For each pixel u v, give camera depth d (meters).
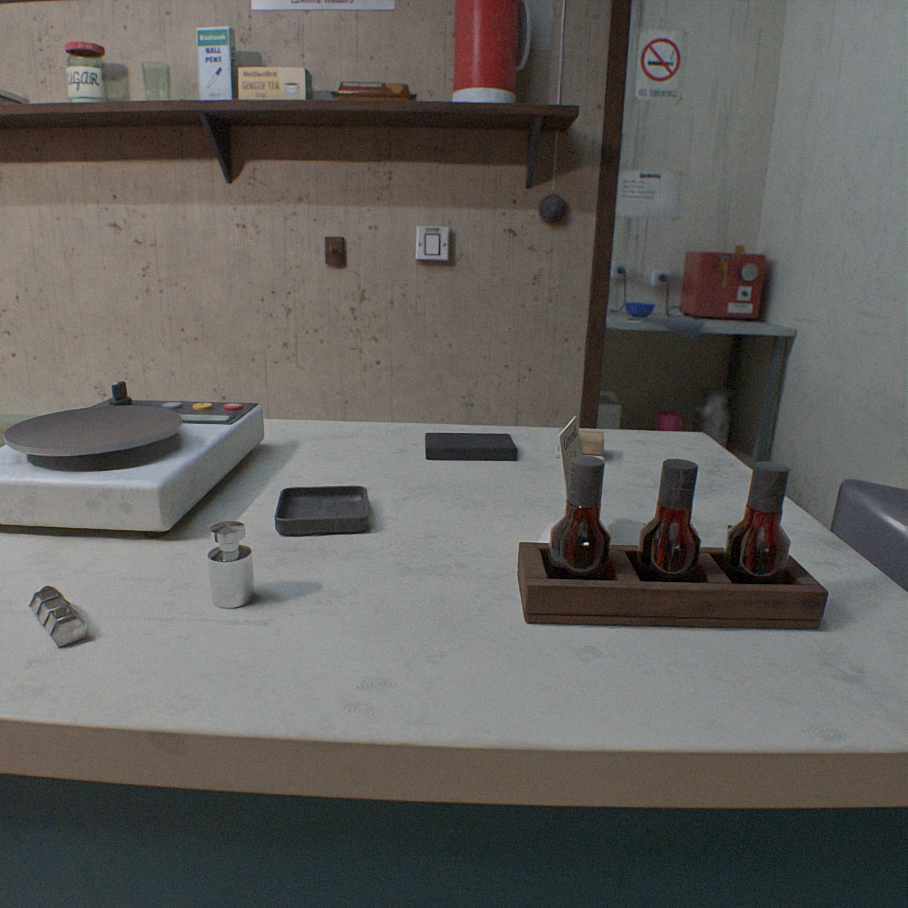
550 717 0.257
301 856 0.275
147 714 0.251
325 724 0.250
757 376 3.059
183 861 0.278
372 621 0.322
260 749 0.245
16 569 0.359
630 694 0.272
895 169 2.048
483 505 0.473
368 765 0.246
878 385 2.137
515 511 0.463
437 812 0.265
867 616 0.334
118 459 0.425
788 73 2.765
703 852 0.269
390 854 0.273
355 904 0.283
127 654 0.288
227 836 0.273
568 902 0.280
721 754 0.241
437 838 0.270
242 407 0.562
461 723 0.253
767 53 2.831
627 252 3.110
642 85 2.888
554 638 0.311
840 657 0.298
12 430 0.427
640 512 0.467
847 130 2.321
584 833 0.267
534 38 1.324
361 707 0.260
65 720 0.246
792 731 0.250
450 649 0.301
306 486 0.500
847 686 0.277
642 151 2.973
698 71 2.863
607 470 0.556
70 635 0.292
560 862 0.272
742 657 0.298
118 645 0.294
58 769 0.252
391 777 0.248
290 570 0.370
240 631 0.310
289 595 0.343
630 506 0.478
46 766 0.252
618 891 0.277
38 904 0.291
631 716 0.259
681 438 0.660
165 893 0.285
